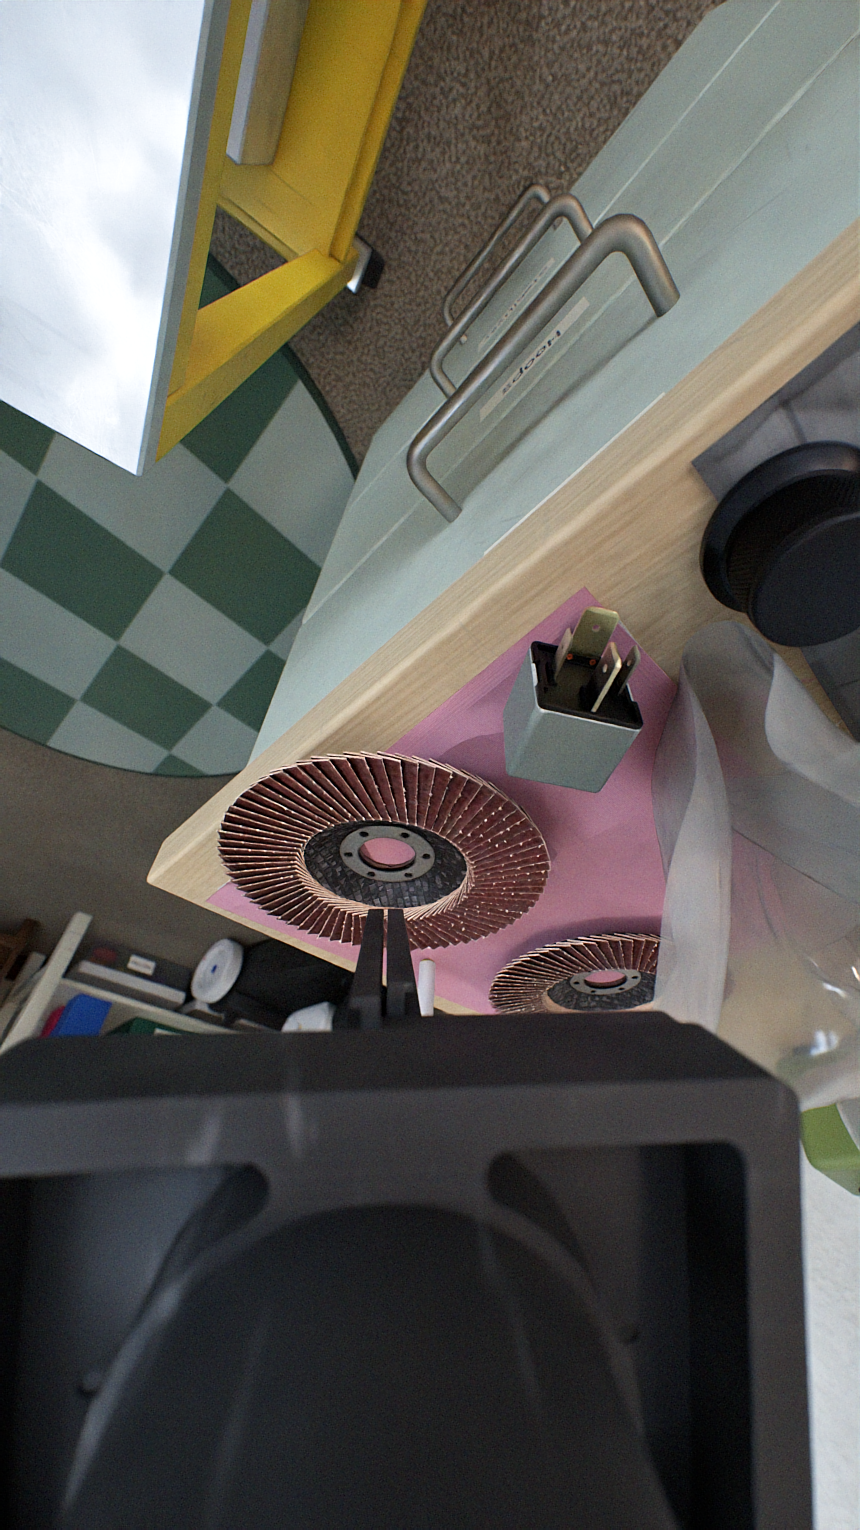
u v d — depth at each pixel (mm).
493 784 197
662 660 158
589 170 516
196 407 250
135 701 1136
